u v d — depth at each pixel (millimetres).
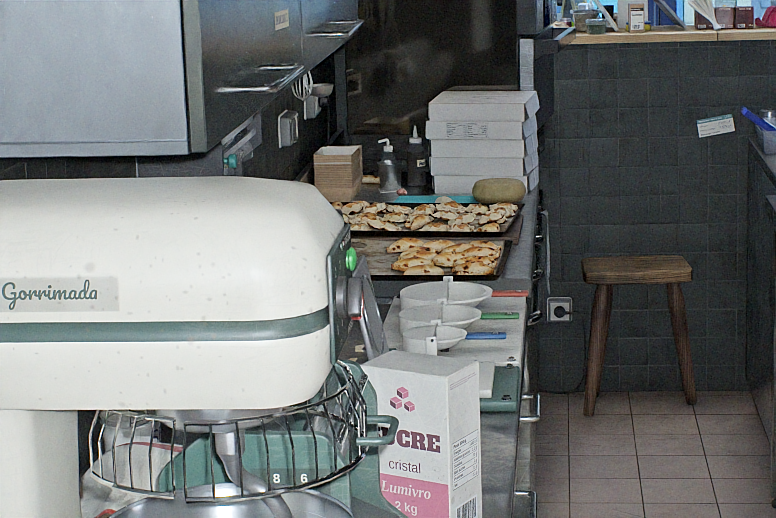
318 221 1559
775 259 4794
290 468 1960
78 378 1502
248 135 3474
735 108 5870
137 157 3165
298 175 5064
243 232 1478
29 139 2066
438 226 4571
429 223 4612
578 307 6072
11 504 1572
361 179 5352
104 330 1490
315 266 1496
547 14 5547
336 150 5300
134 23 2023
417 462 2366
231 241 1474
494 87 5412
